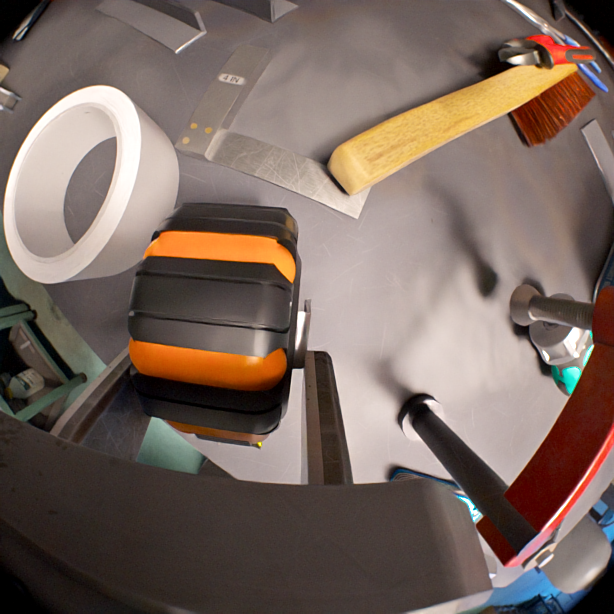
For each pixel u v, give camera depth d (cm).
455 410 17.5
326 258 15.9
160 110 14.2
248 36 13.6
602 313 7.2
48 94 13.0
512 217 15.9
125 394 7.5
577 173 15.5
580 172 15.5
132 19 12.3
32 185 11.1
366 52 14.1
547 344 13.4
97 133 13.0
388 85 14.5
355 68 14.3
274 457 17.4
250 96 14.4
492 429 17.9
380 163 12.2
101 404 6.4
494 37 13.6
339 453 5.8
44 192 12.4
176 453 109.8
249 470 17.5
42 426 93.9
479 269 16.3
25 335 87.9
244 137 14.1
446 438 13.1
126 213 10.7
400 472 17.6
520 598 170.3
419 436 15.6
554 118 11.9
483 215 15.8
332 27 13.7
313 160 15.1
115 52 13.1
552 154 15.3
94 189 14.7
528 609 166.5
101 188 14.7
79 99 9.4
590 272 16.6
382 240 15.9
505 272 16.3
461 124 12.5
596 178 15.5
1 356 101.0
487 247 16.1
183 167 14.9
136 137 10.0
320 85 14.4
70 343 101.8
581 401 7.1
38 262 10.5
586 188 15.7
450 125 12.4
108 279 15.6
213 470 92.8
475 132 15.0
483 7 12.9
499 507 7.6
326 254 15.9
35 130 9.4
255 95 14.4
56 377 90.9
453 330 16.7
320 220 15.6
